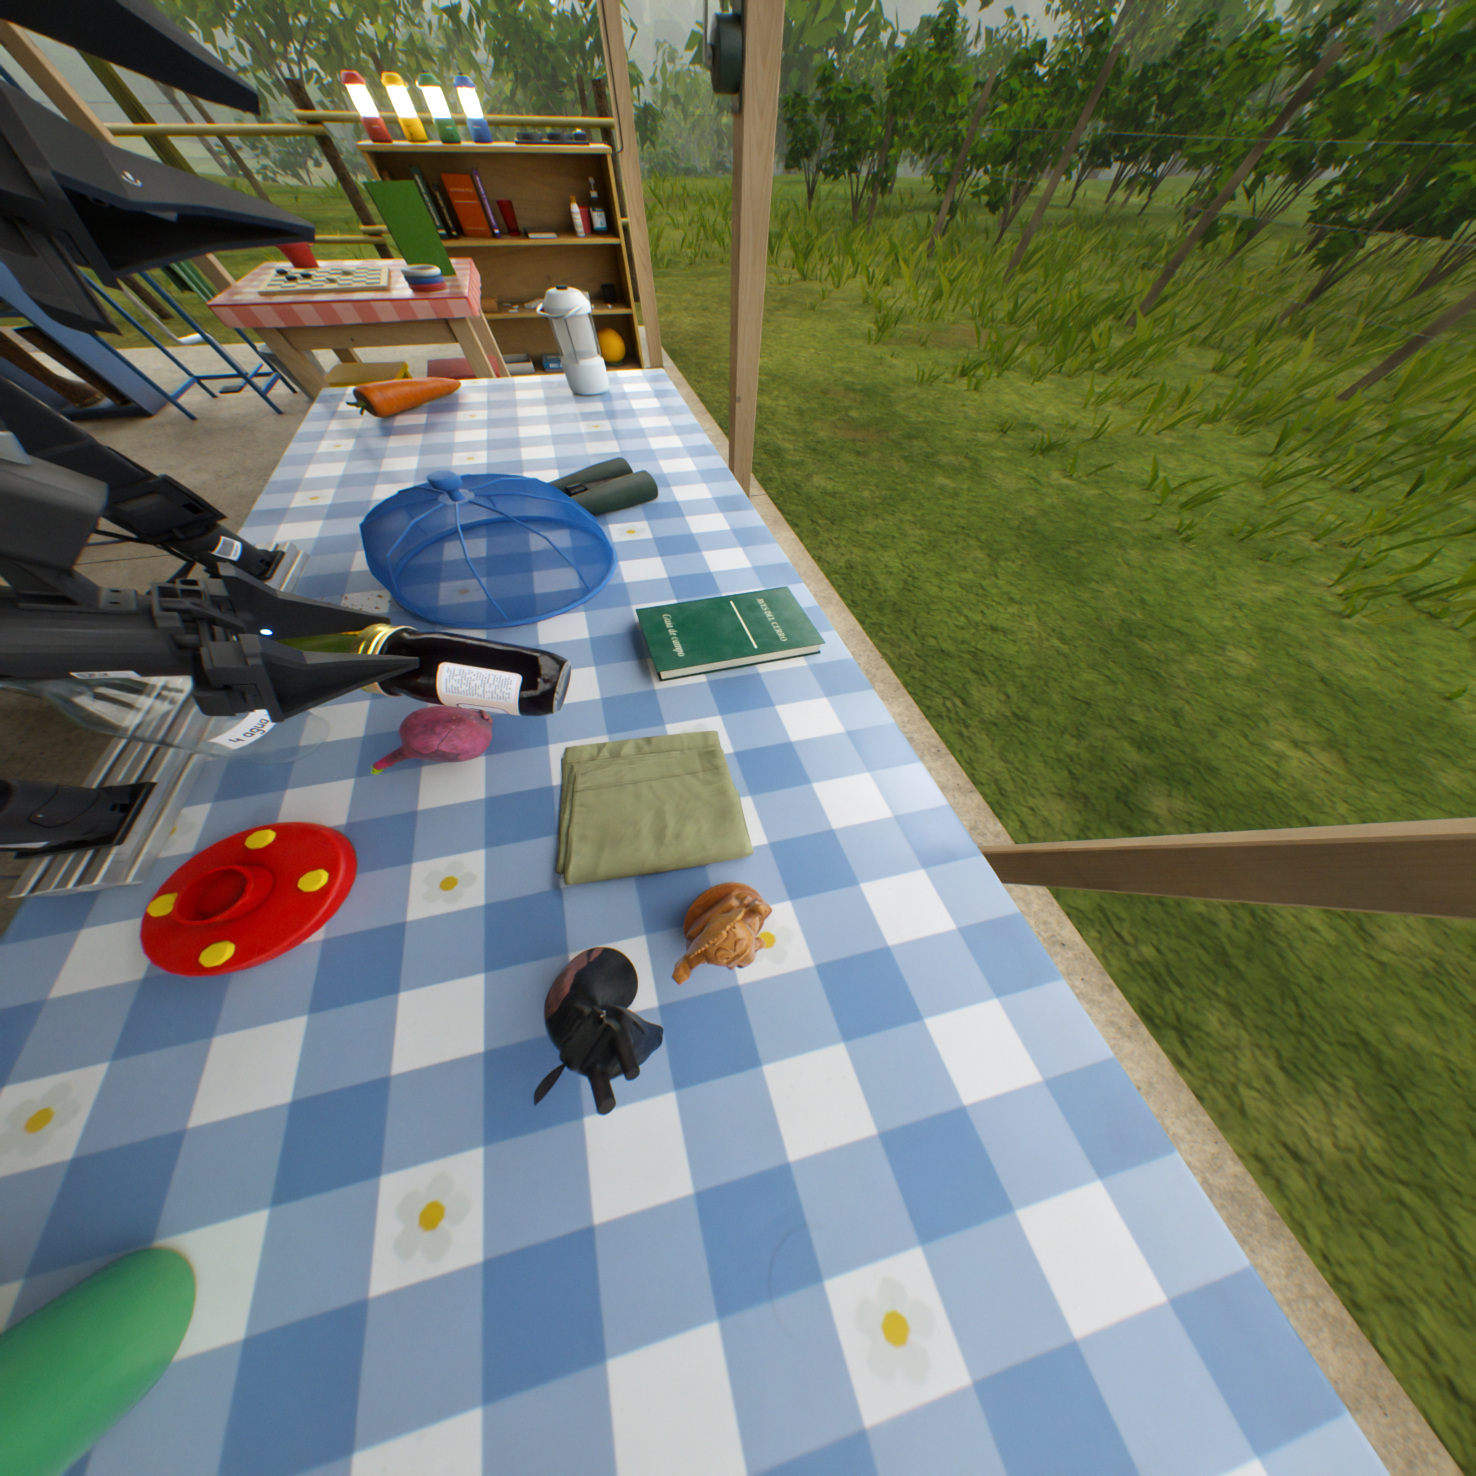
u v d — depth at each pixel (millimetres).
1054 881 724
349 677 251
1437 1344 631
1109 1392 203
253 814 360
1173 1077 802
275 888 303
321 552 570
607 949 304
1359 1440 196
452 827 356
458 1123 253
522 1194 237
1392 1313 646
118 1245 224
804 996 292
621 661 465
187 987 290
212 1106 256
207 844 345
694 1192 238
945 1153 249
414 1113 255
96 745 1178
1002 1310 216
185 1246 225
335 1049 272
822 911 323
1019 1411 200
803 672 460
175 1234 227
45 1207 232
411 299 1324
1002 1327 213
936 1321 214
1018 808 1109
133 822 325
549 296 741
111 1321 192
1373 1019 881
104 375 2200
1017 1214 235
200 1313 212
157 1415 196
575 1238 228
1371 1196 736
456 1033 277
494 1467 189
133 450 2155
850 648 1431
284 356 1424
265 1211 232
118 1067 265
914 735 1235
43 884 300
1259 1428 198
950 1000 292
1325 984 916
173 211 144
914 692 1326
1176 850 515
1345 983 917
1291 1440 196
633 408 856
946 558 1775
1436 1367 619
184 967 277
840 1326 213
